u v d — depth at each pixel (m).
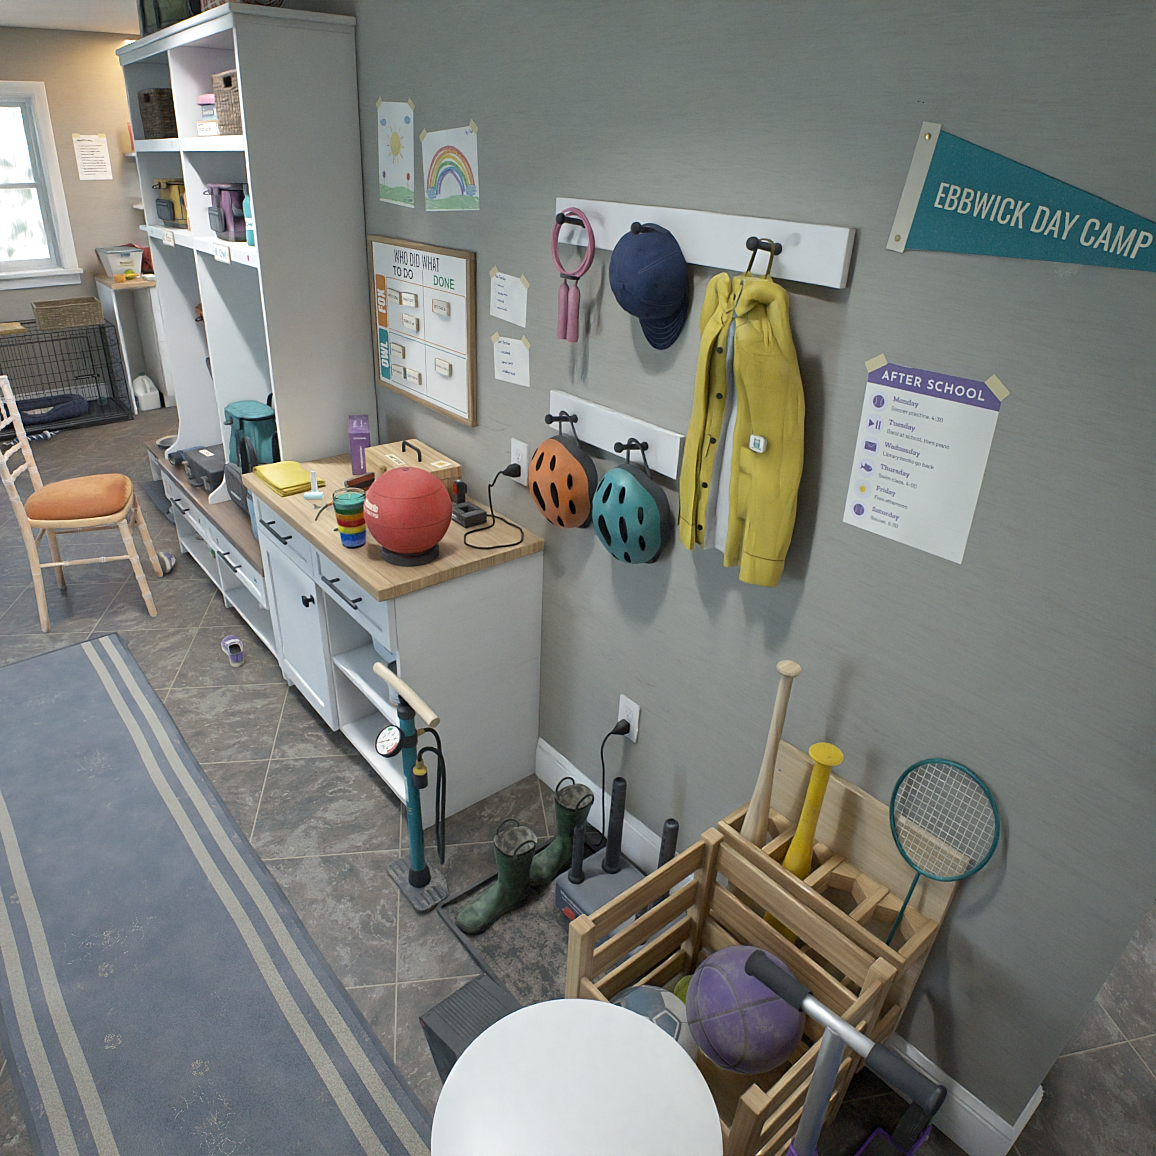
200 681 2.773
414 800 1.893
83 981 1.730
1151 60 0.852
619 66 1.456
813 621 1.471
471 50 1.768
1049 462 1.072
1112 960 1.182
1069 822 1.184
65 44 4.757
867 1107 1.575
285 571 2.402
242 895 1.976
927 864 1.390
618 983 1.579
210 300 2.727
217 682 2.773
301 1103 1.532
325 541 2.007
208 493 3.111
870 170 1.151
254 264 2.239
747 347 1.269
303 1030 1.670
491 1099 0.920
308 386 2.446
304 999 1.735
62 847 2.070
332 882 2.035
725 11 1.255
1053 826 1.206
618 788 1.844
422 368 2.296
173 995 1.719
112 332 5.391
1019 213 1.009
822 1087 0.983
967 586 1.216
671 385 1.585
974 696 1.256
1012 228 1.022
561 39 1.548
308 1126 1.494
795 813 1.613
